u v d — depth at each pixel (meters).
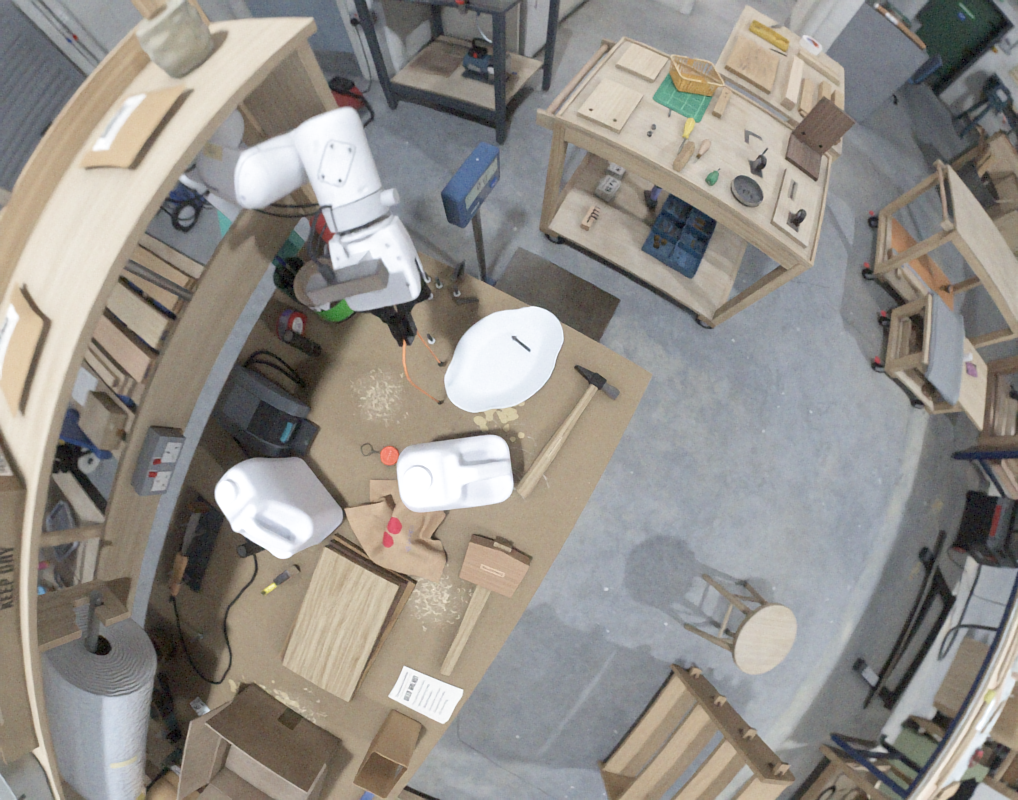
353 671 0.769
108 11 0.613
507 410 0.866
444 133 1.871
